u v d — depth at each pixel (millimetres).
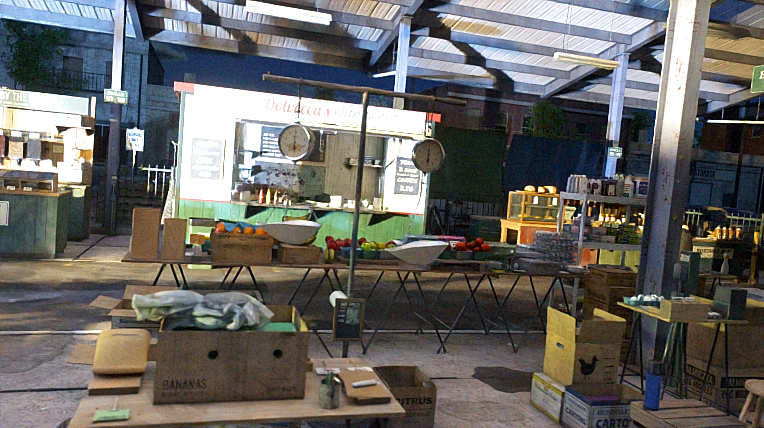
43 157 9206
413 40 13280
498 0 11395
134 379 2130
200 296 2283
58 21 12460
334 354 4587
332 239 4891
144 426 1846
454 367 4521
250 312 2258
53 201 7446
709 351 4151
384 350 4801
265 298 6305
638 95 16625
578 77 14490
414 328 5576
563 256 5098
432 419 3325
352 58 14344
